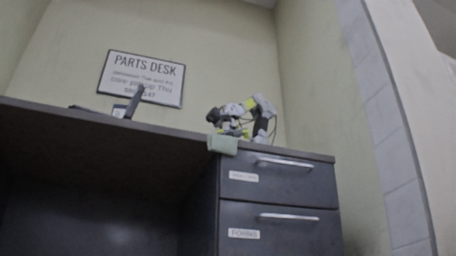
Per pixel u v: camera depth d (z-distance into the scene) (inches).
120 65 72.75
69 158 44.13
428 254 33.53
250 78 84.69
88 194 54.66
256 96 56.85
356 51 56.33
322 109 64.80
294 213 37.93
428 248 33.79
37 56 66.93
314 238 37.08
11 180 49.82
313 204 39.41
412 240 36.58
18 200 49.38
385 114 46.56
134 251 52.59
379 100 48.41
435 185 37.50
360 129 51.94
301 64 77.37
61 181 52.40
